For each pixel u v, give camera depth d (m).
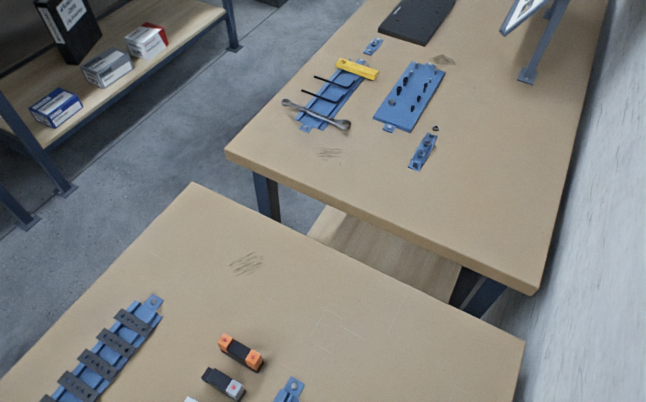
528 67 1.018
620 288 0.493
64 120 1.794
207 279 0.691
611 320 0.481
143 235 0.740
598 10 1.254
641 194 0.548
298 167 0.845
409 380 0.601
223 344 0.588
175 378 0.597
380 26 1.144
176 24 2.282
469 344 0.635
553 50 1.119
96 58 1.938
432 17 1.179
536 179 0.839
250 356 0.578
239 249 0.727
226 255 0.719
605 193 0.679
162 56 2.101
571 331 0.576
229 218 0.766
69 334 0.631
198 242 0.733
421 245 0.771
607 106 0.896
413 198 0.803
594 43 1.144
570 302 0.624
